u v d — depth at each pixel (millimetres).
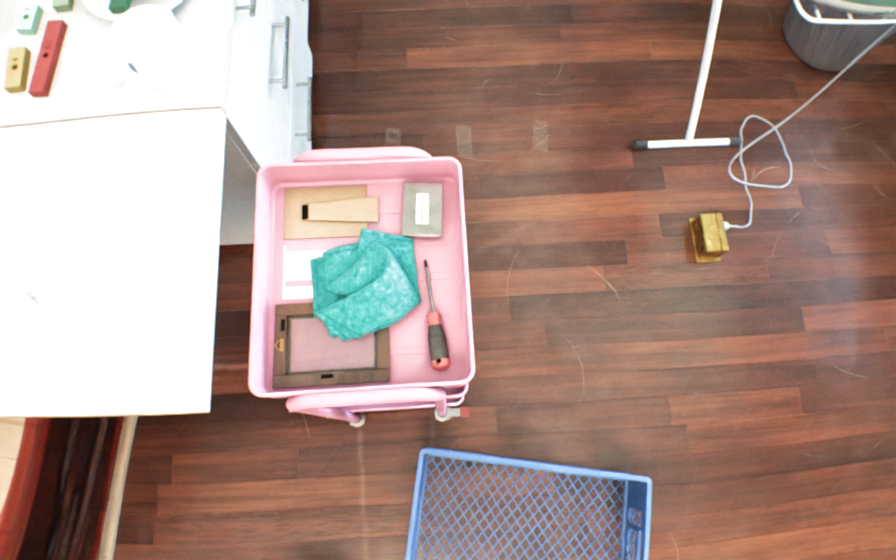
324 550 1551
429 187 1042
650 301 1756
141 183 908
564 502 1587
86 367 827
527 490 1595
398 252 1009
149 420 1637
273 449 1621
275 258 1023
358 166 1012
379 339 974
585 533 1572
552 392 1675
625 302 1754
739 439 1646
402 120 1915
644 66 1987
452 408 1658
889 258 1807
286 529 1564
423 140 1896
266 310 985
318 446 1625
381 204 1055
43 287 859
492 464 1618
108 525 1534
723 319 1743
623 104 1944
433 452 1461
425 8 2039
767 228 1828
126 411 811
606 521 1576
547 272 1776
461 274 1019
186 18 996
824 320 1747
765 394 1682
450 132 1906
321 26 2012
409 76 1962
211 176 913
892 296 1772
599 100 1947
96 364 829
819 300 1764
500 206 1836
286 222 1039
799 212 1845
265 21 1322
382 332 977
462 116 1923
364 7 2037
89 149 924
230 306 1732
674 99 1952
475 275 1770
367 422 1644
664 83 1969
